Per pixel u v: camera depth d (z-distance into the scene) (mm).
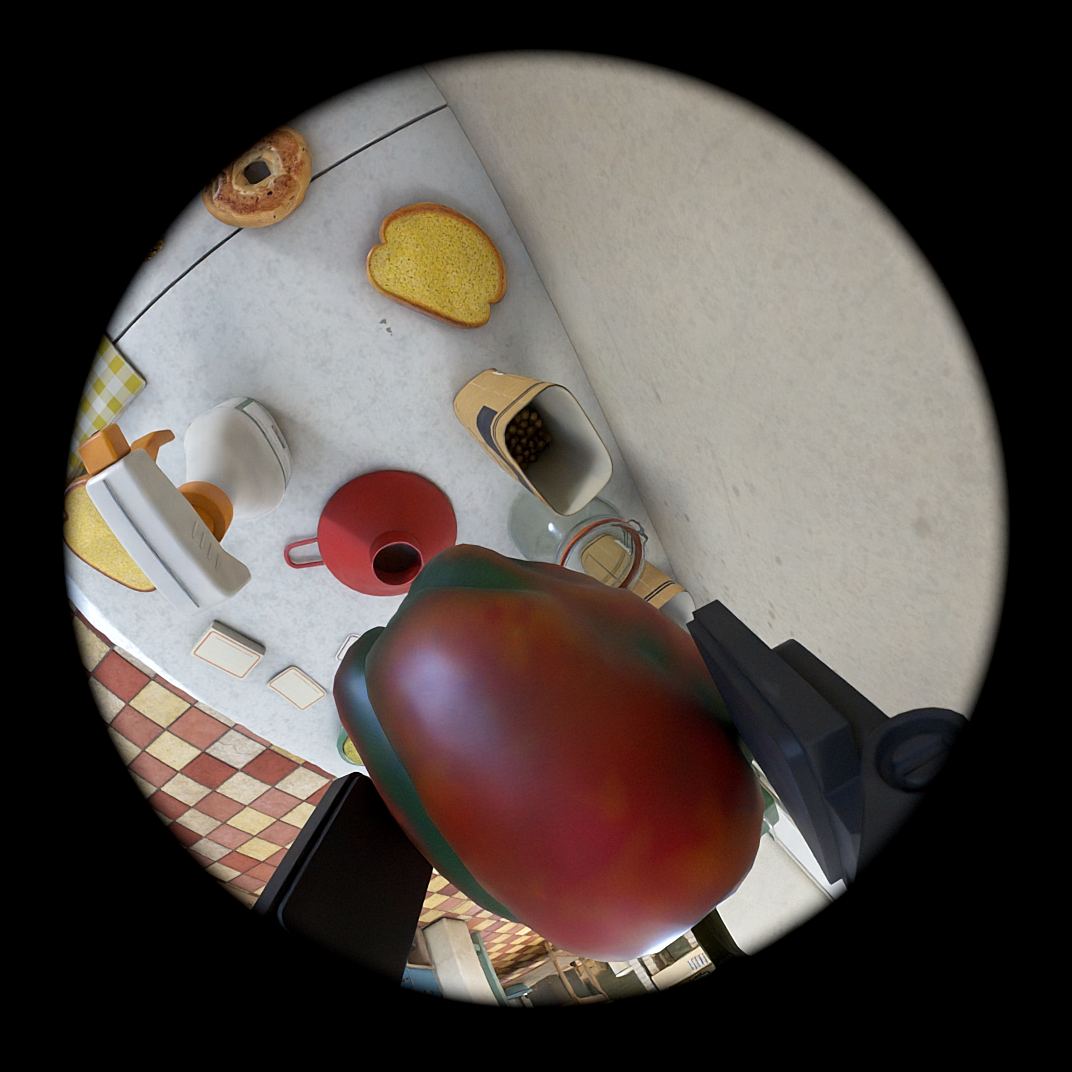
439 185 316
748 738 67
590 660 69
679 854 55
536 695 63
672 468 415
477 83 244
